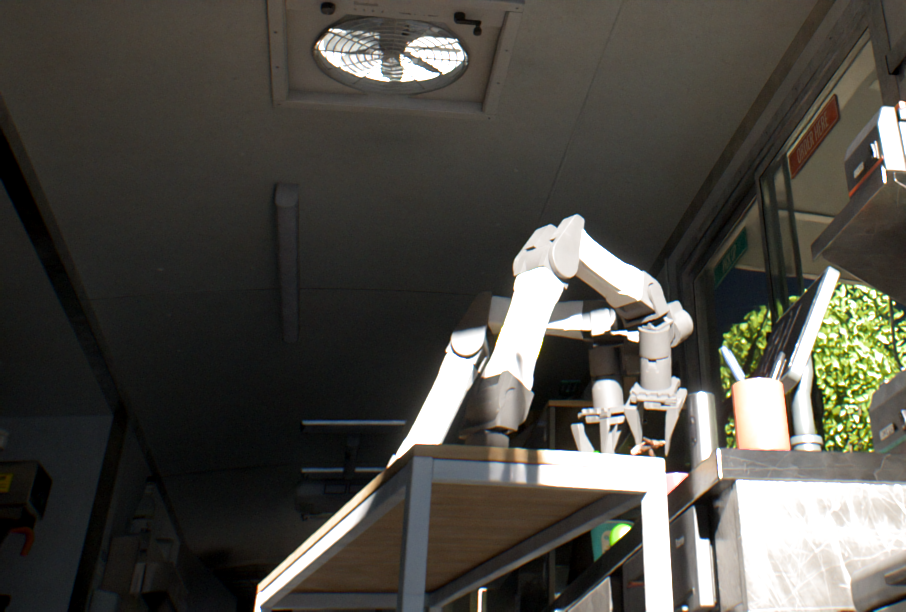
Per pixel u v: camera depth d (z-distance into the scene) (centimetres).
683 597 147.8
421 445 142.9
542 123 310.9
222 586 681.5
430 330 446.1
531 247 196.5
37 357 416.9
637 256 381.2
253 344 447.0
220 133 307.9
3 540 377.0
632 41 276.4
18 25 256.8
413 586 134.8
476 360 220.3
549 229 200.9
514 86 294.9
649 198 345.7
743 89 291.4
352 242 374.4
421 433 214.6
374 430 549.7
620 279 204.7
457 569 207.1
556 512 172.1
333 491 627.1
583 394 481.0
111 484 466.4
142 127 300.6
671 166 328.1
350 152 322.6
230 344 444.1
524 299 185.4
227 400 501.0
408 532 137.5
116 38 265.8
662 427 319.6
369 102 298.8
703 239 330.2
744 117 302.4
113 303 394.8
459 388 218.5
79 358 420.4
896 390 156.3
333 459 599.6
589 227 365.1
